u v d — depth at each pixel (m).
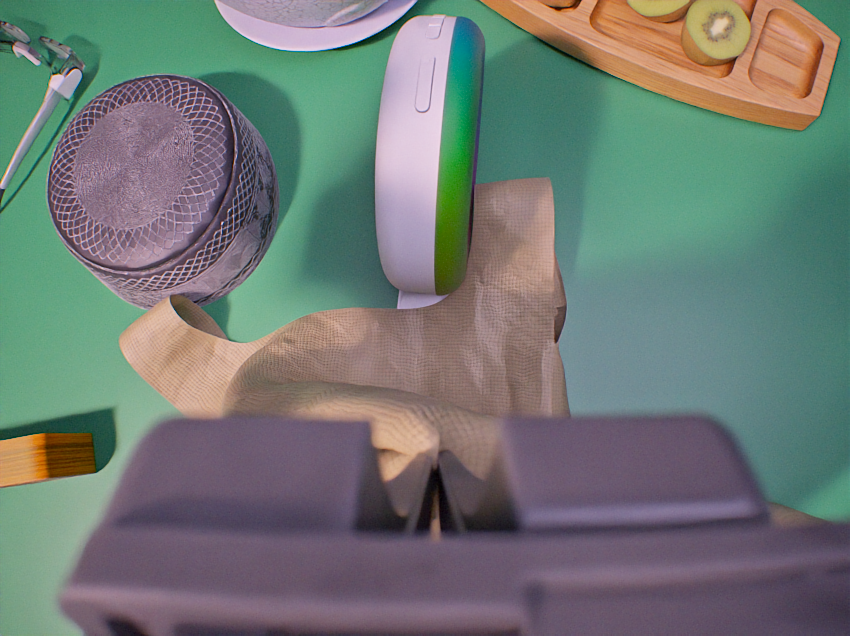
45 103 0.441
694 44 0.388
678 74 0.405
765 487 0.372
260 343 0.416
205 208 0.367
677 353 0.396
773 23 0.427
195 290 0.401
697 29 0.388
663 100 0.435
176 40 0.479
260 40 0.443
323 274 0.425
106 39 0.487
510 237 0.373
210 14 0.482
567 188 0.426
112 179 0.373
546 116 0.439
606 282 0.409
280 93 0.459
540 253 0.374
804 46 0.422
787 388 0.385
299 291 0.424
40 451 0.351
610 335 0.402
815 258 0.402
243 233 0.398
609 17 0.439
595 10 0.434
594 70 0.444
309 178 0.442
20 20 0.503
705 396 0.388
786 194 0.413
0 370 0.429
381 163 0.264
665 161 0.425
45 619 0.387
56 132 0.470
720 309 0.400
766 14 0.412
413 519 0.084
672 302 0.403
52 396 0.421
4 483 0.347
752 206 0.413
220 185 0.371
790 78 0.418
